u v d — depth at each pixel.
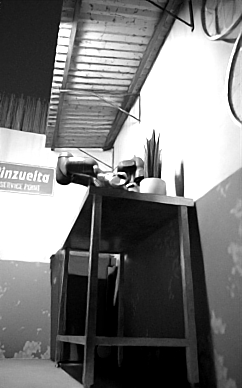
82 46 2.443
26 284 3.125
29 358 2.902
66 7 2.117
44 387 1.362
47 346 2.976
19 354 2.893
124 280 2.751
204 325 1.472
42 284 3.163
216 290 1.413
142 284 2.314
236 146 1.403
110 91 2.993
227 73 1.408
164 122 2.292
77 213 1.860
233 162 1.409
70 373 1.895
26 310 3.041
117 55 2.585
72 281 2.739
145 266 2.298
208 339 1.426
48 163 3.658
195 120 1.819
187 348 1.433
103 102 3.122
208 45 1.784
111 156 3.916
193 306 1.490
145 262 2.308
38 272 3.194
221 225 1.436
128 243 2.443
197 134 1.773
